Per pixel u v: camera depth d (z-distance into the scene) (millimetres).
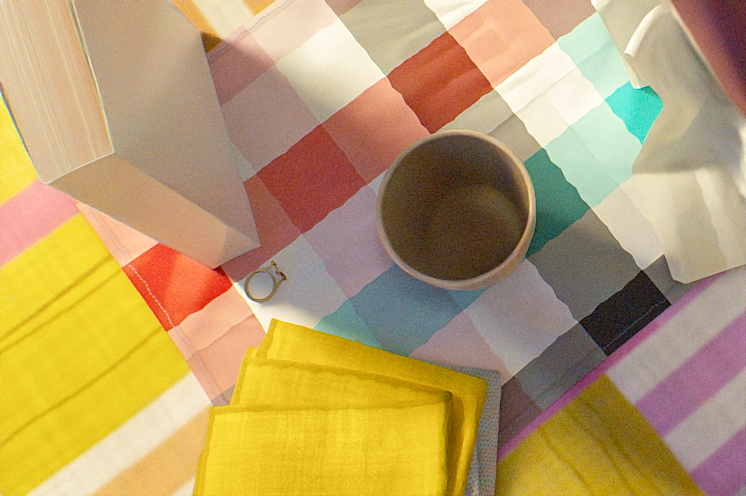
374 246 815
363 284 809
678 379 798
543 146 833
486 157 763
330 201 822
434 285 740
